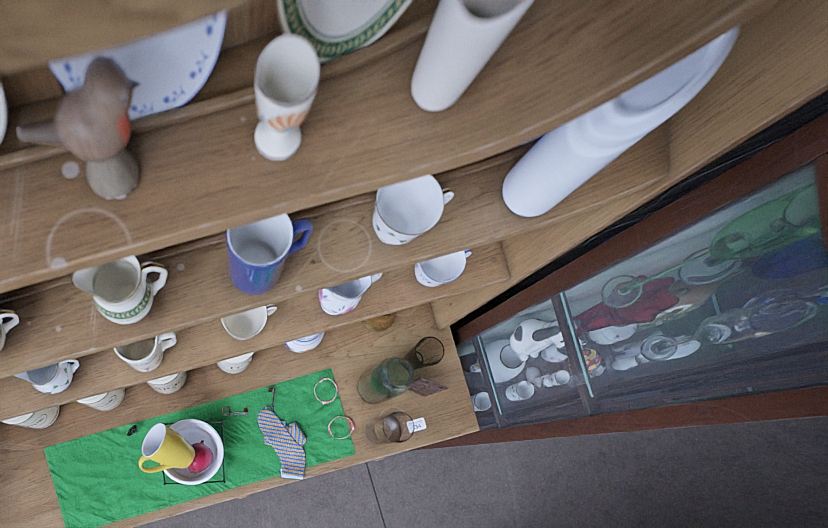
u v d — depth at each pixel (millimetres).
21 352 616
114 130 323
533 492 2061
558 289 882
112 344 618
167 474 1079
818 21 562
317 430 1178
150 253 620
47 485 1175
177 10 201
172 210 388
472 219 622
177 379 1071
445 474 2063
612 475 2064
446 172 623
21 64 204
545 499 2061
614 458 2066
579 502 2061
